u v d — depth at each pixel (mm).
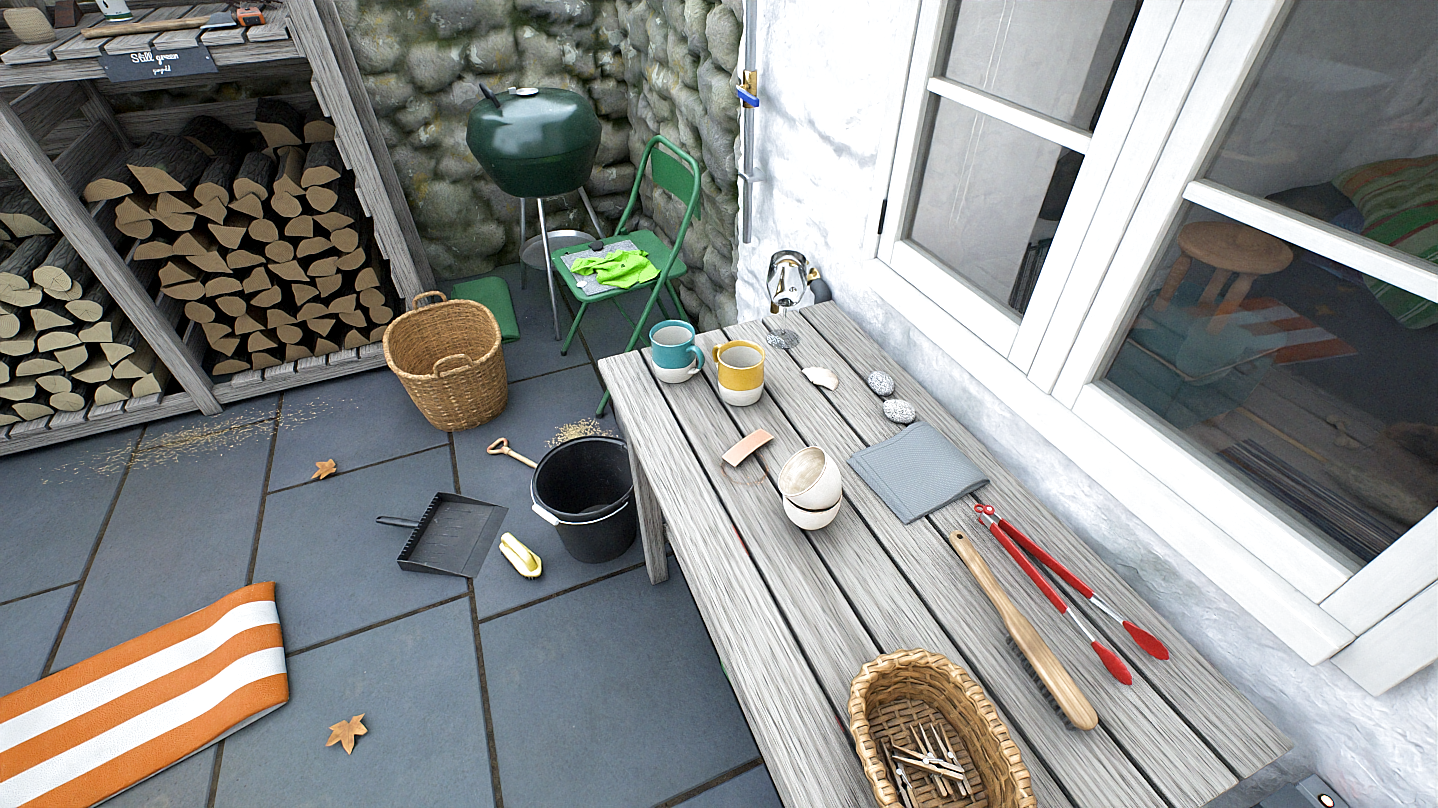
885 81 1108
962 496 950
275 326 2138
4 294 1790
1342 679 674
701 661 1497
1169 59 658
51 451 2075
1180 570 809
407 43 2308
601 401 2125
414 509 1862
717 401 1126
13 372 1938
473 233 2801
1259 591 696
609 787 1298
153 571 1715
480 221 2796
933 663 679
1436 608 574
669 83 2120
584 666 1493
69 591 1671
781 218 1589
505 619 1588
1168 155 688
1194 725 701
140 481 1967
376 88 2325
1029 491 957
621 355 1235
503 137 2028
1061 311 872
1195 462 761
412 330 2196
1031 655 727
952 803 638
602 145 2771
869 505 942
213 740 1374
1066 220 830
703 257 2324
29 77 1521
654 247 2128
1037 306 913
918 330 1192
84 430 2069
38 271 1787
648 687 1453
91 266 1794
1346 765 684
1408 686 627
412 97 2412
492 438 2085
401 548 1758
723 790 1290
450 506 1864
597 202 2948
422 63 2329
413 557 1730
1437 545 564
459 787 1302
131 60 1566
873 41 1100
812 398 1128
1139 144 711
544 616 1592
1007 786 612
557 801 1281
